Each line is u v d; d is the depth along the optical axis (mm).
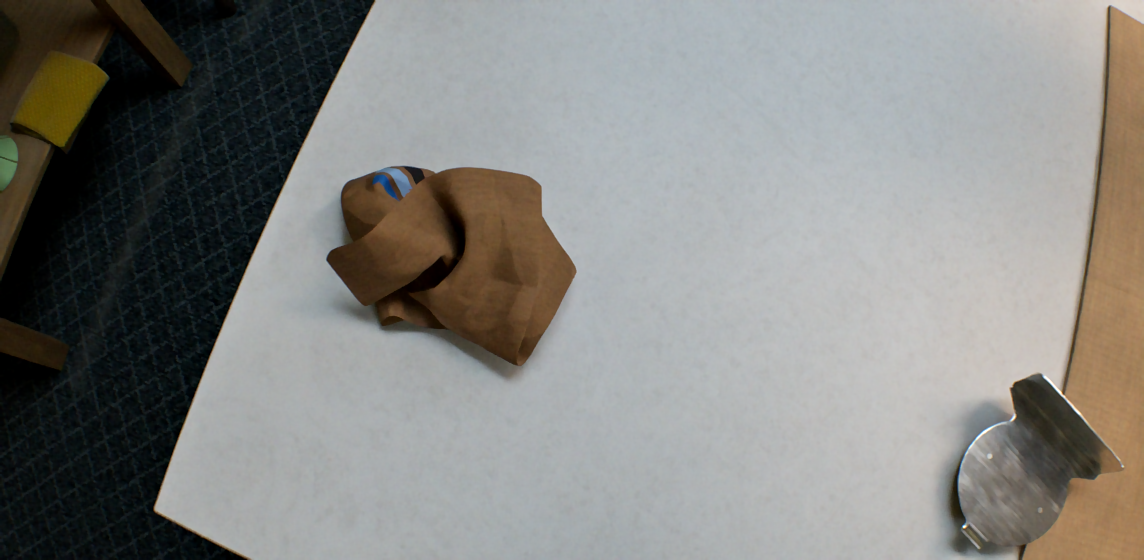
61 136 1105
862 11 504
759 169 478
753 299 460
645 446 441
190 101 1357
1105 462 400
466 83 490
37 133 1107
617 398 447
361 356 452
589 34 498
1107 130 483
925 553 427
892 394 448
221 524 429
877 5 505
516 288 428
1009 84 494
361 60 494
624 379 450
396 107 487
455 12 502
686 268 464
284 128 1343
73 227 1304
